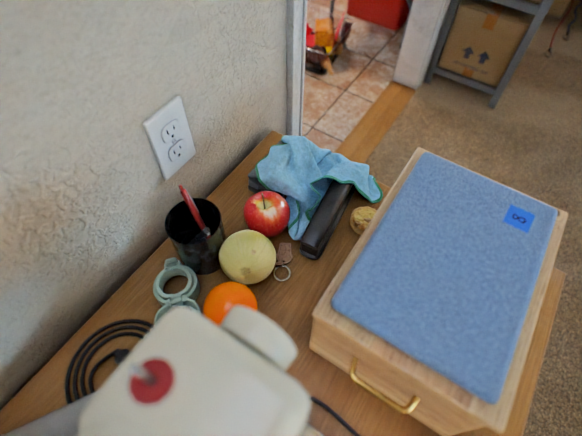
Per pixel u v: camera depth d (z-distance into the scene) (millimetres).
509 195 510
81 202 483
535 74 2142
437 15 1722
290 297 598
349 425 496
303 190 651
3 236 414
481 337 405
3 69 340
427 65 1963
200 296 596
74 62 392
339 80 2080
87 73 410
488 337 405
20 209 416
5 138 369
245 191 710
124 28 422
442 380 396
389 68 2146
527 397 525
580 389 1238
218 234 554
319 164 735
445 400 402
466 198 506
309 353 552
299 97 862
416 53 1901
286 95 822
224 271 579
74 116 420
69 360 540
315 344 523
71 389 520
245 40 615
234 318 319
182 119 564
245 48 624
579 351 1305
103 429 257
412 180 521
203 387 273
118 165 507
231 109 670
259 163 686
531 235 476
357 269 446
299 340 562
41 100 381
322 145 1812
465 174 528
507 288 436
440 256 457
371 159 1769
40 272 479
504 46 1759
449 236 473
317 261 633
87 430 259
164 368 276
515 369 403
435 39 1844
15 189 401
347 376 535
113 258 585
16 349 504
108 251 568
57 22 361
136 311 581
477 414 379
